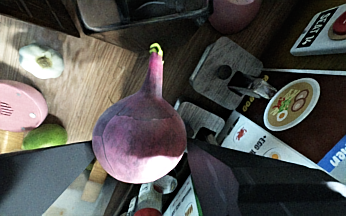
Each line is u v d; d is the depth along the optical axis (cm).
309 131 12.6
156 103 9.8
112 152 8.2
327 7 17.3
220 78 18.0
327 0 17.7
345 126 10.5
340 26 12.7
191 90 26.3
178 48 23.6
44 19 15.2
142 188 26.8
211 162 5.2
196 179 7.9
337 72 12.7
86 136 27.5
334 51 13.6
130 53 23.2
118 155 8.1
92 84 24.3
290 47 20.0
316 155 11.4
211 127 22.1
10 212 5.9
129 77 24.5
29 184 6.6
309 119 13.0
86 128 26.9
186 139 10.9
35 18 14.1
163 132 8.8
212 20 21.6
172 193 34.0
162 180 22.5
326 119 11.8
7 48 21.5
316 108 12.9
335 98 11.9
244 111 22.0
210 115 21.4
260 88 13.9
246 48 24.6
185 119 21.2
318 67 15.0
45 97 24.3
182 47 23.6
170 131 9.1
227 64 19.1
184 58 24.3
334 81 12.5
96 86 24.5
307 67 16.2
